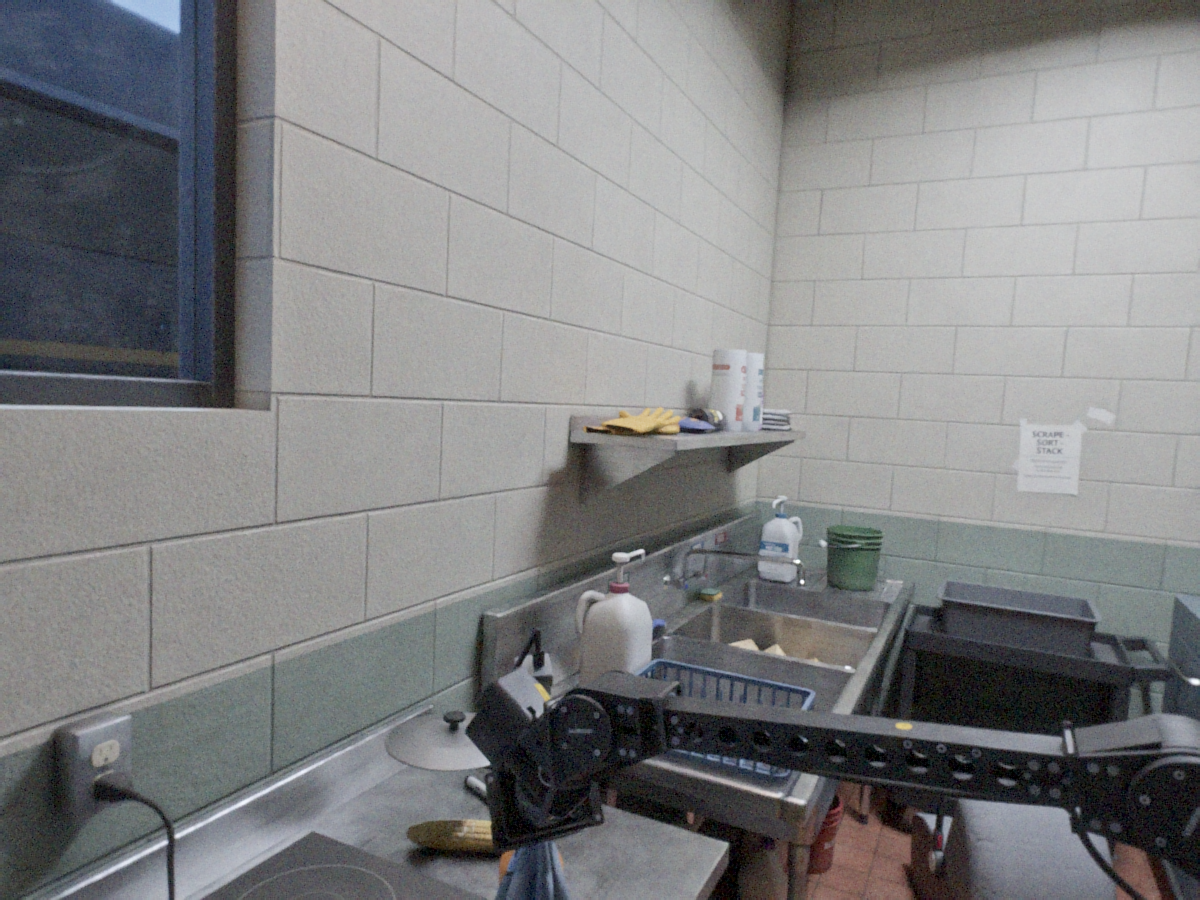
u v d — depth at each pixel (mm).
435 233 1513
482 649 1769
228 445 1144
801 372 3657
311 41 1215
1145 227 3047
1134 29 3028
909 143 3399
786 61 3595
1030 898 2151
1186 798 445
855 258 3523
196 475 1102
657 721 626
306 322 1252
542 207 1848
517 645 1832
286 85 1180
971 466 3363
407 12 1395
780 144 3628
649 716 629
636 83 2236
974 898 2212
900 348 3461
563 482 2055
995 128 3252
